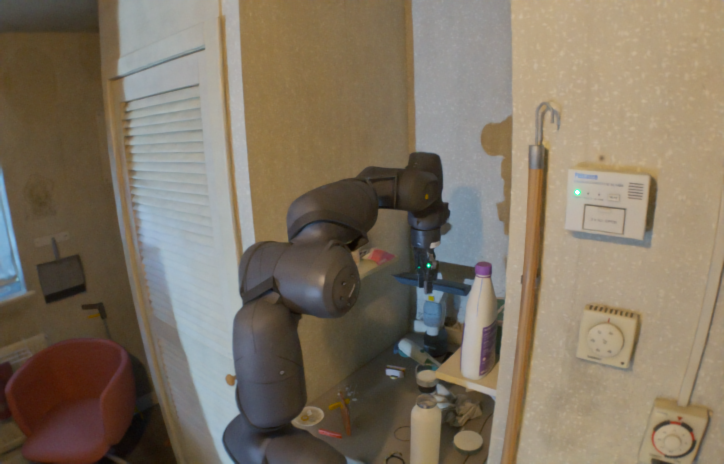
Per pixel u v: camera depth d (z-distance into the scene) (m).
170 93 1.256
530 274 0.666
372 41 1.390
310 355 1.355
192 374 1.585
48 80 1.955
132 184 1.520
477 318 0.828
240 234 1.157
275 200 1.161
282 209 1.186
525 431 0.763
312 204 0.694
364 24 1.345
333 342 1.439
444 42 1.454
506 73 1.351
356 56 1.338
